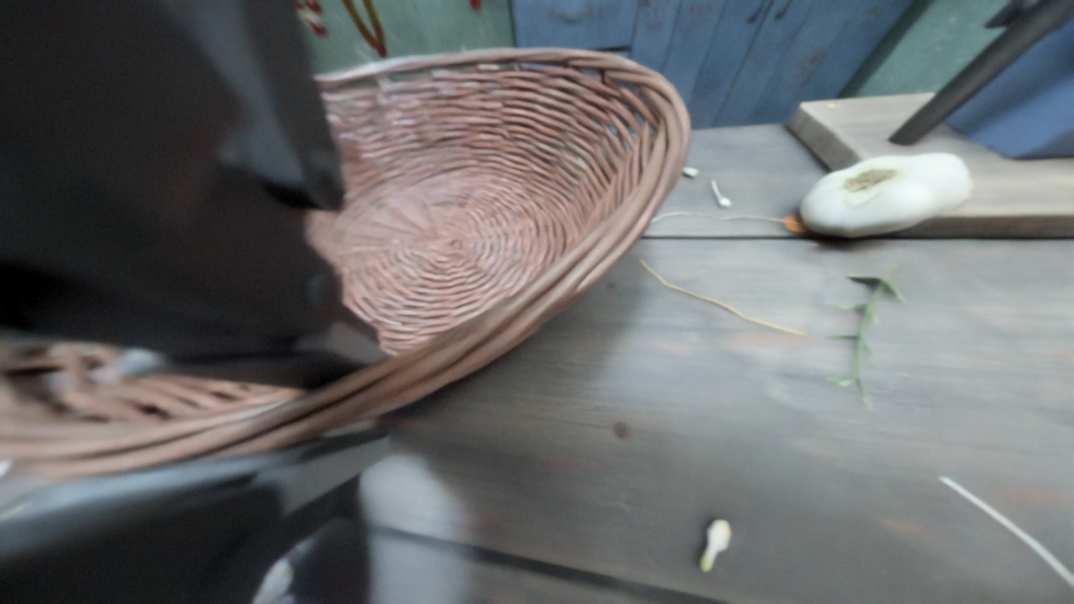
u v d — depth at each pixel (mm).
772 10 905
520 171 193
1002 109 133
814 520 76
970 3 759
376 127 180
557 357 115
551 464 92
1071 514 71
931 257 122
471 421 103
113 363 64
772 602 68
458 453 97
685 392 100
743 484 82
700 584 71
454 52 1443
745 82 1087
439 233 167
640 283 133
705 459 87
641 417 97
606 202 105
